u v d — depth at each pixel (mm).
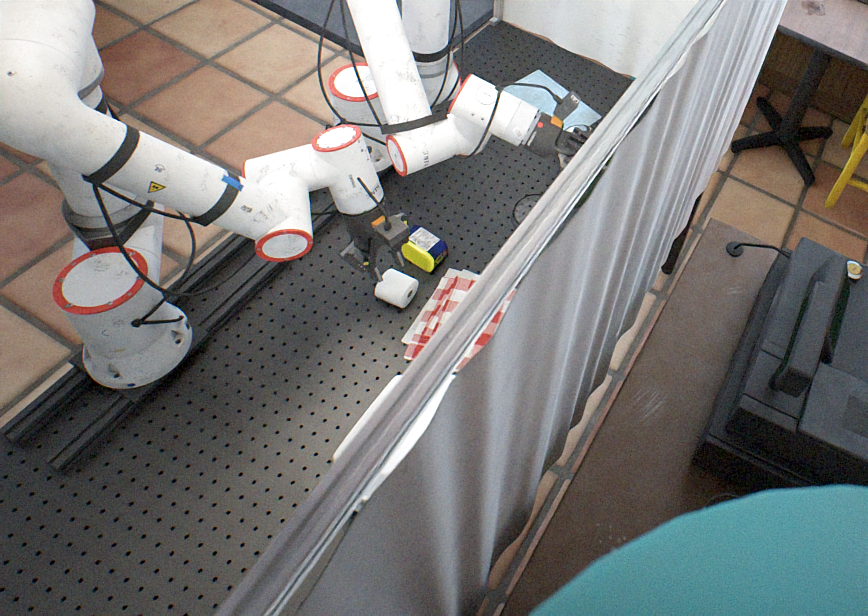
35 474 959
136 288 979
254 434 1090
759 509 216
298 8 2825
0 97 730
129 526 951
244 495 1024
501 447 658
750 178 2858
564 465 1847
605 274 811
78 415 1030
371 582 418
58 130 768
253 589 312
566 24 1986
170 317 1088
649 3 1870
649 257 1241
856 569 178
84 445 986
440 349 430
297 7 2828
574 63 2002
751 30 1233
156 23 2553
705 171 1555
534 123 1247
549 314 601
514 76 1893
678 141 906
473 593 882
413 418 402
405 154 1197
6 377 1589
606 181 596
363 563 386
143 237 1058
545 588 902
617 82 1994
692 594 177
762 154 2984
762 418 982
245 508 1013
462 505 595
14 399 1566
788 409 1002
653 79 676
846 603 164
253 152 2274
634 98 655
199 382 1121
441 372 416
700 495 1051
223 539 975
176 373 1120
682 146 1012
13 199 1909
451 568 659
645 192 827
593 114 1870
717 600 173
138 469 1005
